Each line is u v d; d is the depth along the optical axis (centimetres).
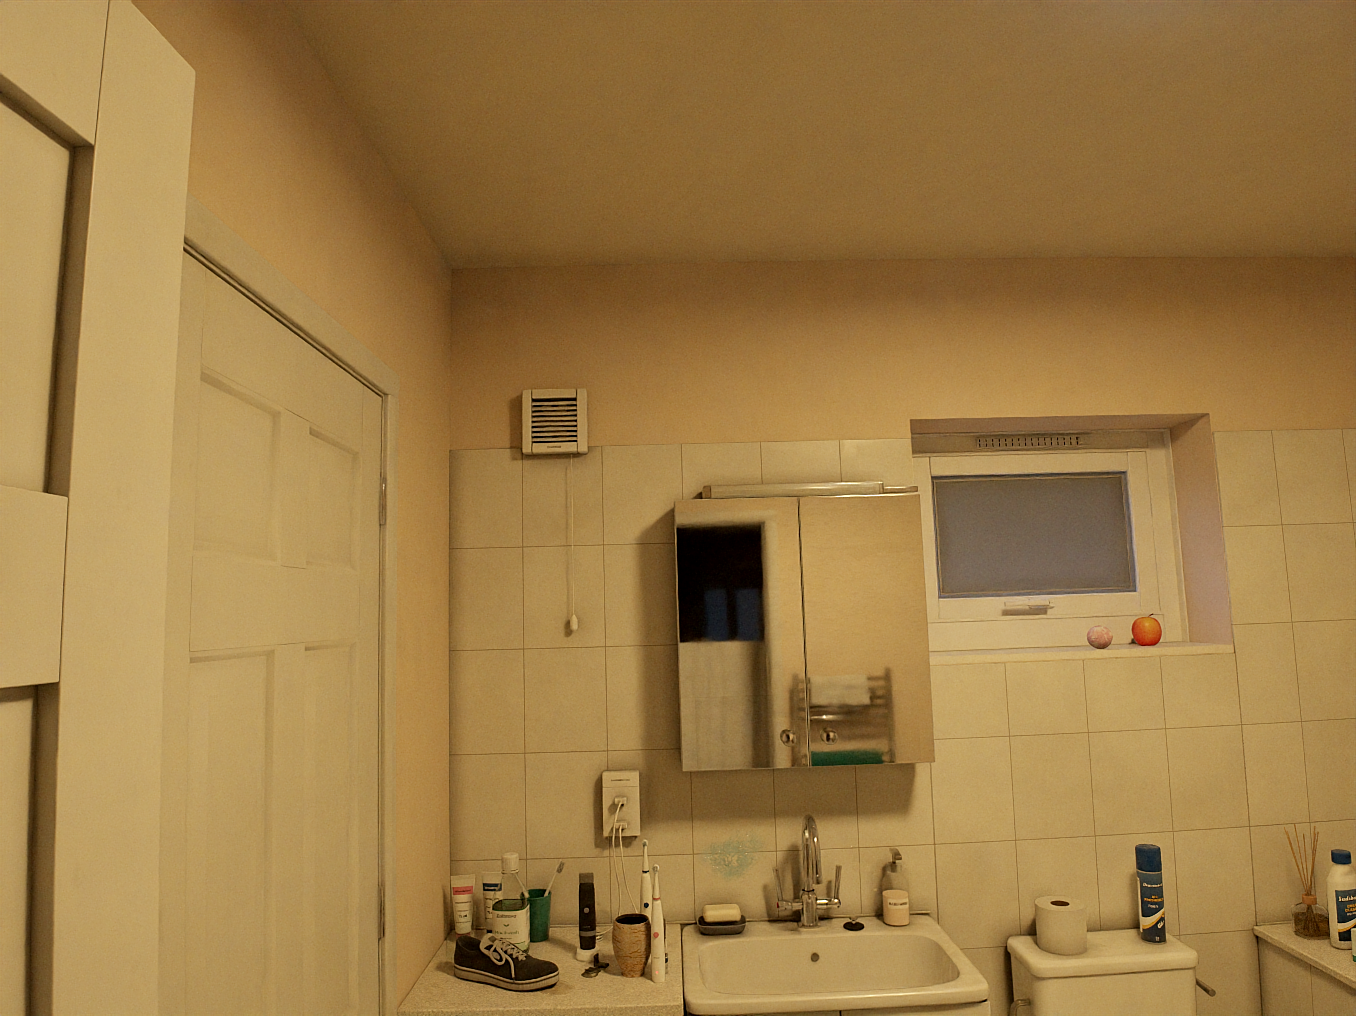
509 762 213.4
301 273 132.6
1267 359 230.2
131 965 55.5
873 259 231.7
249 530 115.8
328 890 137.1
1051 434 249.1
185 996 96.2
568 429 219.8
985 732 216.0
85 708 52.6
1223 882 212.2
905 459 224.3
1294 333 231.2
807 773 214.2
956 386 227.8
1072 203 200.6
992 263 232.2
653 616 218.4
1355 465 226.1
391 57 140.8
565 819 211.9
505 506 221.2
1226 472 225.3
